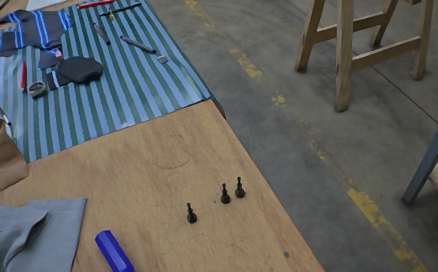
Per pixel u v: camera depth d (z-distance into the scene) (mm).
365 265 1266
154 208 593
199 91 783
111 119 749
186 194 607
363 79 2003
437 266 1218
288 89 1989
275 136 1756
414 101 1847
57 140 721
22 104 817
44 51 973
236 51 2281
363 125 1757
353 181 1534
